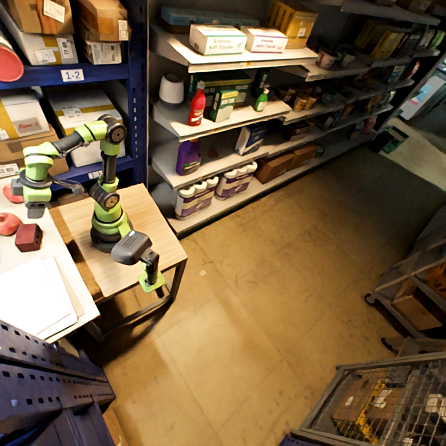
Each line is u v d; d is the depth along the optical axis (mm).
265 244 2101
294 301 1856
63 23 772
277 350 1615
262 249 2063
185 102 1371
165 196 1913
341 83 2395
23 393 367
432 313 1678
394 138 3556
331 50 1629
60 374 627
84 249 1002
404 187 3252
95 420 753
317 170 2953
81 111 1175
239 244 2033
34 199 605
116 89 1435
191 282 1740
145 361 1396
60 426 480
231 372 1473
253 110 1514
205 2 1154
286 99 1840
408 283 1941
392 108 3416
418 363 1120
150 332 1489
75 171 1279
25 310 661
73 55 883
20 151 1042
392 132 3882
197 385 1392
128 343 1427
